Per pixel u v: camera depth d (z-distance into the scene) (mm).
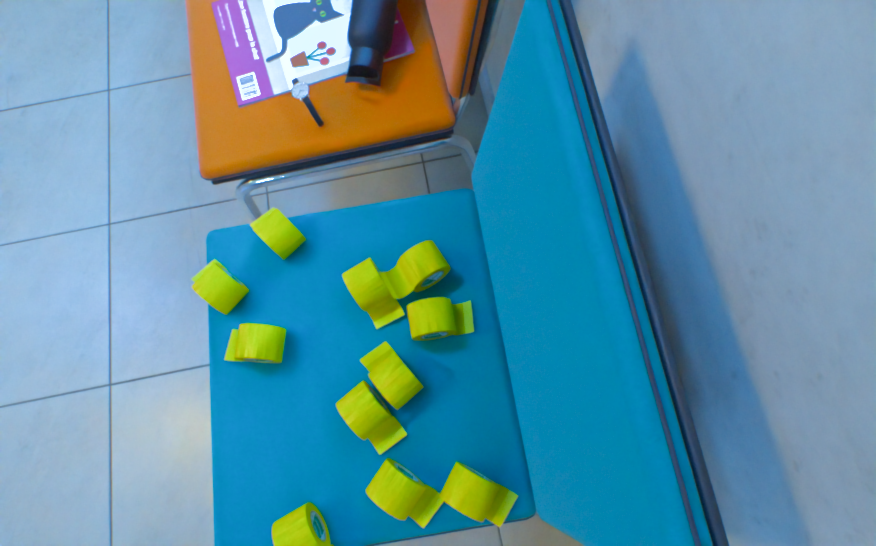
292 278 677
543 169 392
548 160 379
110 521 1039
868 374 275
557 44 368
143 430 1087
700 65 371
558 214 373
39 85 1352
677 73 403
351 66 729
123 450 1077
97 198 1249
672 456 285
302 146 734
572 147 346
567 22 385
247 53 778
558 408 426
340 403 582
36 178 1272
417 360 640
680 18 384
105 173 1268
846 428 299
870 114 244
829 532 332
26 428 1098
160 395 1106
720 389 433
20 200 1257
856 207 262
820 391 314
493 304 658
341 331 654
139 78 1346
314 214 705
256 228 643
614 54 509
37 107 1333
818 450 327
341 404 580
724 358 417
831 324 295
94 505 1048
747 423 402
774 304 341
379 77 727
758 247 346
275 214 645
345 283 614
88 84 1347
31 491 1061
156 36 1382
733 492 446
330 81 763
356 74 752
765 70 307
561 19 378
